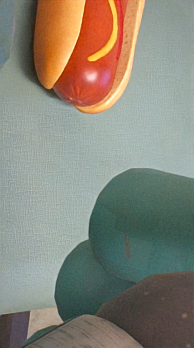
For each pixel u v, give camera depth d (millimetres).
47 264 327
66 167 346
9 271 313
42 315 1163
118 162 370
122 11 344
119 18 343
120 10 343
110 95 337
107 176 363
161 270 157
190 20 438
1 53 245
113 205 158
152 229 155
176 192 158
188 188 159
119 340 87
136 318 91
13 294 317
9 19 233
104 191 163
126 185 159
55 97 351
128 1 359
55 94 352
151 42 409
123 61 342
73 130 354
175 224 155
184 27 432
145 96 395
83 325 90
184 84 420
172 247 155
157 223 155
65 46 322
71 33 322
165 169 393
